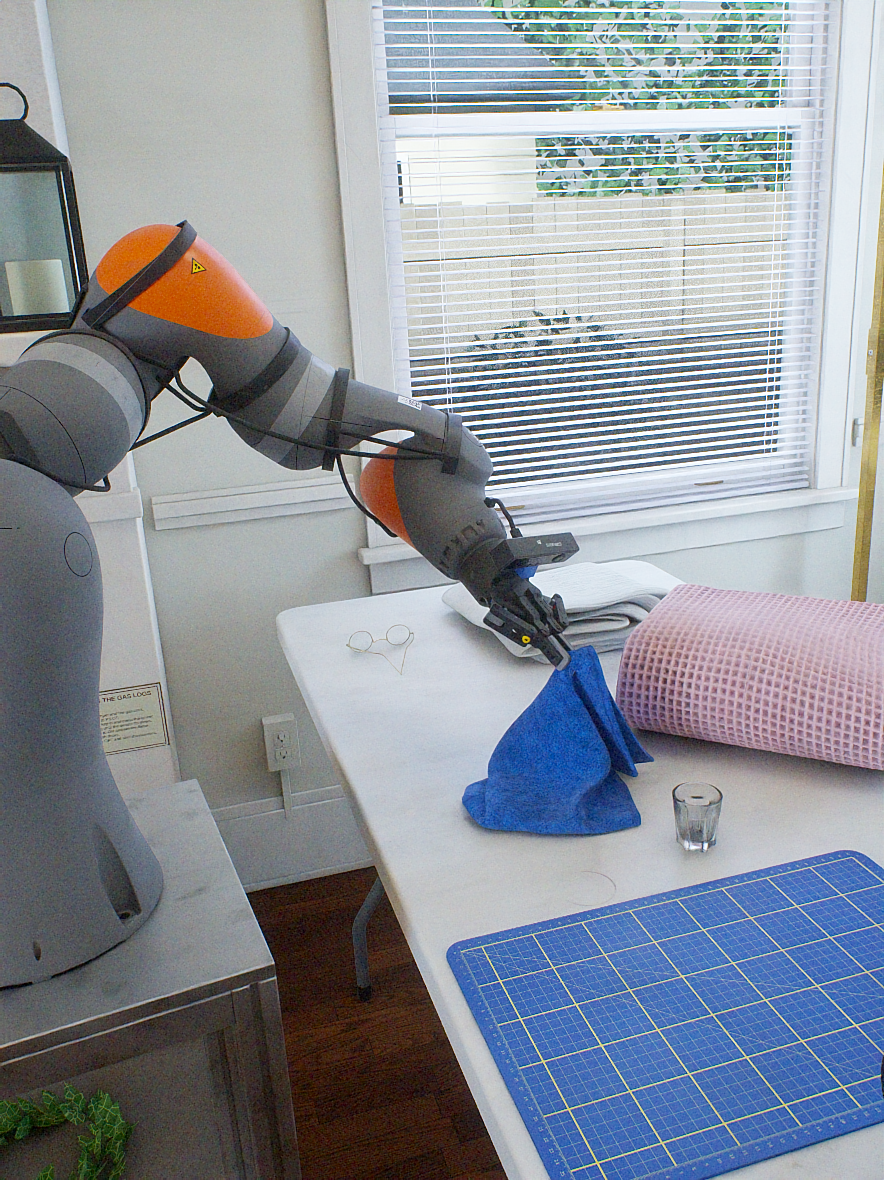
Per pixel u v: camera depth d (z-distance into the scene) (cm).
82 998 86.6
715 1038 81.5
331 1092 174.5
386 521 128.5
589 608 158.3
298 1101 173.0
